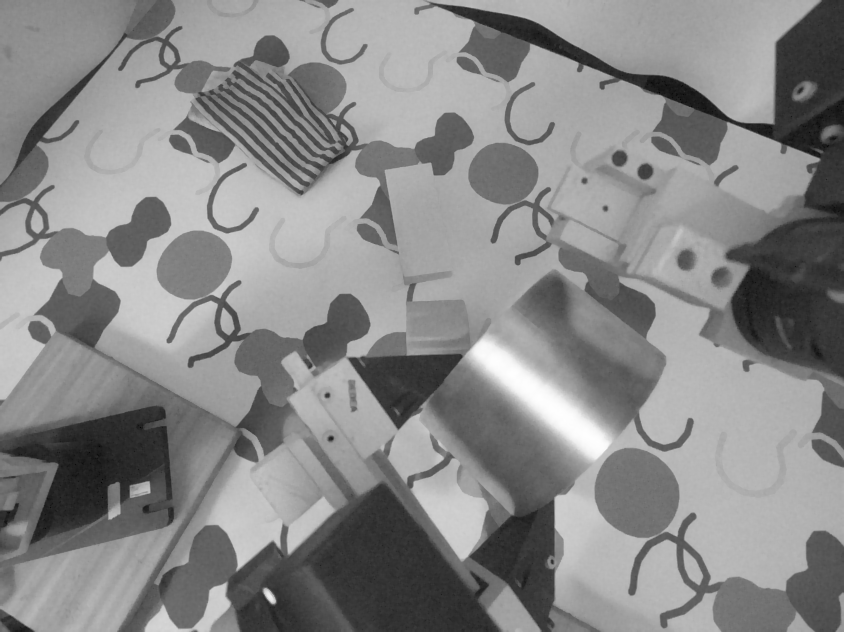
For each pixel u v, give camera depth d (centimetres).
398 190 52.3
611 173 17.4
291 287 52.0
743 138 56.9
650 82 101.3
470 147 56.7
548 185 55.3
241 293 51.8
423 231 51.0
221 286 52.1
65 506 38.7
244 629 15.4
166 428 46.2
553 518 23.2
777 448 47.2
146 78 59.7
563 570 44.3
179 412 46.7
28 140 146.6
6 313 51.3
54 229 54.0
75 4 54.4
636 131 57.2
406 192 52.3
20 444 45.0
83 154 56.7
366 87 59.1
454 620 10.7
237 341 50.4
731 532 45.1
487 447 21.6
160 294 51.9
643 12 51.7
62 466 39.3
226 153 56.6
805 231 13.0
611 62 59.4
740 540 44.9
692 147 56.6
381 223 54.1
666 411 48.2
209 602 43.7
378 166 56.1
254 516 45.7
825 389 48.7
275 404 48.6
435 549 11.5
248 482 46.5
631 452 47.1
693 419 48.0
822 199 15.2
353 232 53.8
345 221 54.1
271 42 61.1
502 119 57.8
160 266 52.7
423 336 39.0
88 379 47.6
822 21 14.3
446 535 45.1
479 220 54.1
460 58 60.3
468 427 21.9
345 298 51.6
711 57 54.3
